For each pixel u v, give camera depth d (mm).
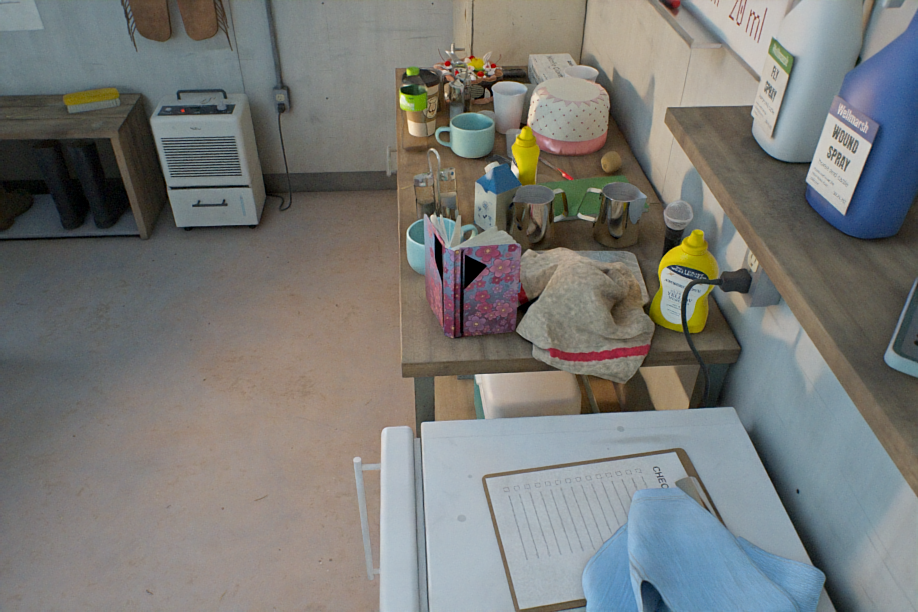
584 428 1196
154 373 2498
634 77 1836
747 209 784
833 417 1020
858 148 700
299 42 3026
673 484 1106
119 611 1838
